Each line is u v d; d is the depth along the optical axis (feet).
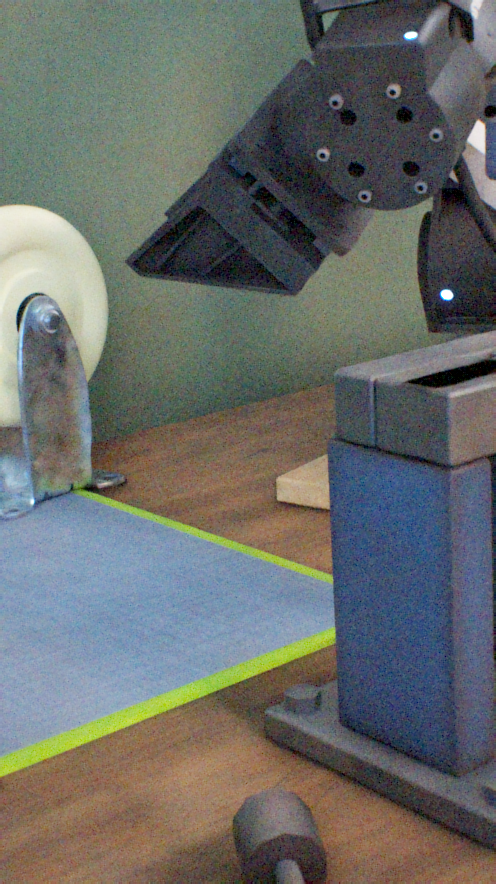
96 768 1.807
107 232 3.258
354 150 1.971
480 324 2.705
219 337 3.503
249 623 2.190
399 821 1.649
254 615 2.219
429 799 1.640
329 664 2.061
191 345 3.455
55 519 2.710
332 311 3.714
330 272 3.688
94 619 2.238
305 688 1.852
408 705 1.685
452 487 1.565
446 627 1.611
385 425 1.619
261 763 1.796
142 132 3.272
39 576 2.429
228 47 3.379
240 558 2.459
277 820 1.497
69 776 1.791
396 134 1.939
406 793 1.668
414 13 1.933
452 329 2.723
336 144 1.974
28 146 3.101
